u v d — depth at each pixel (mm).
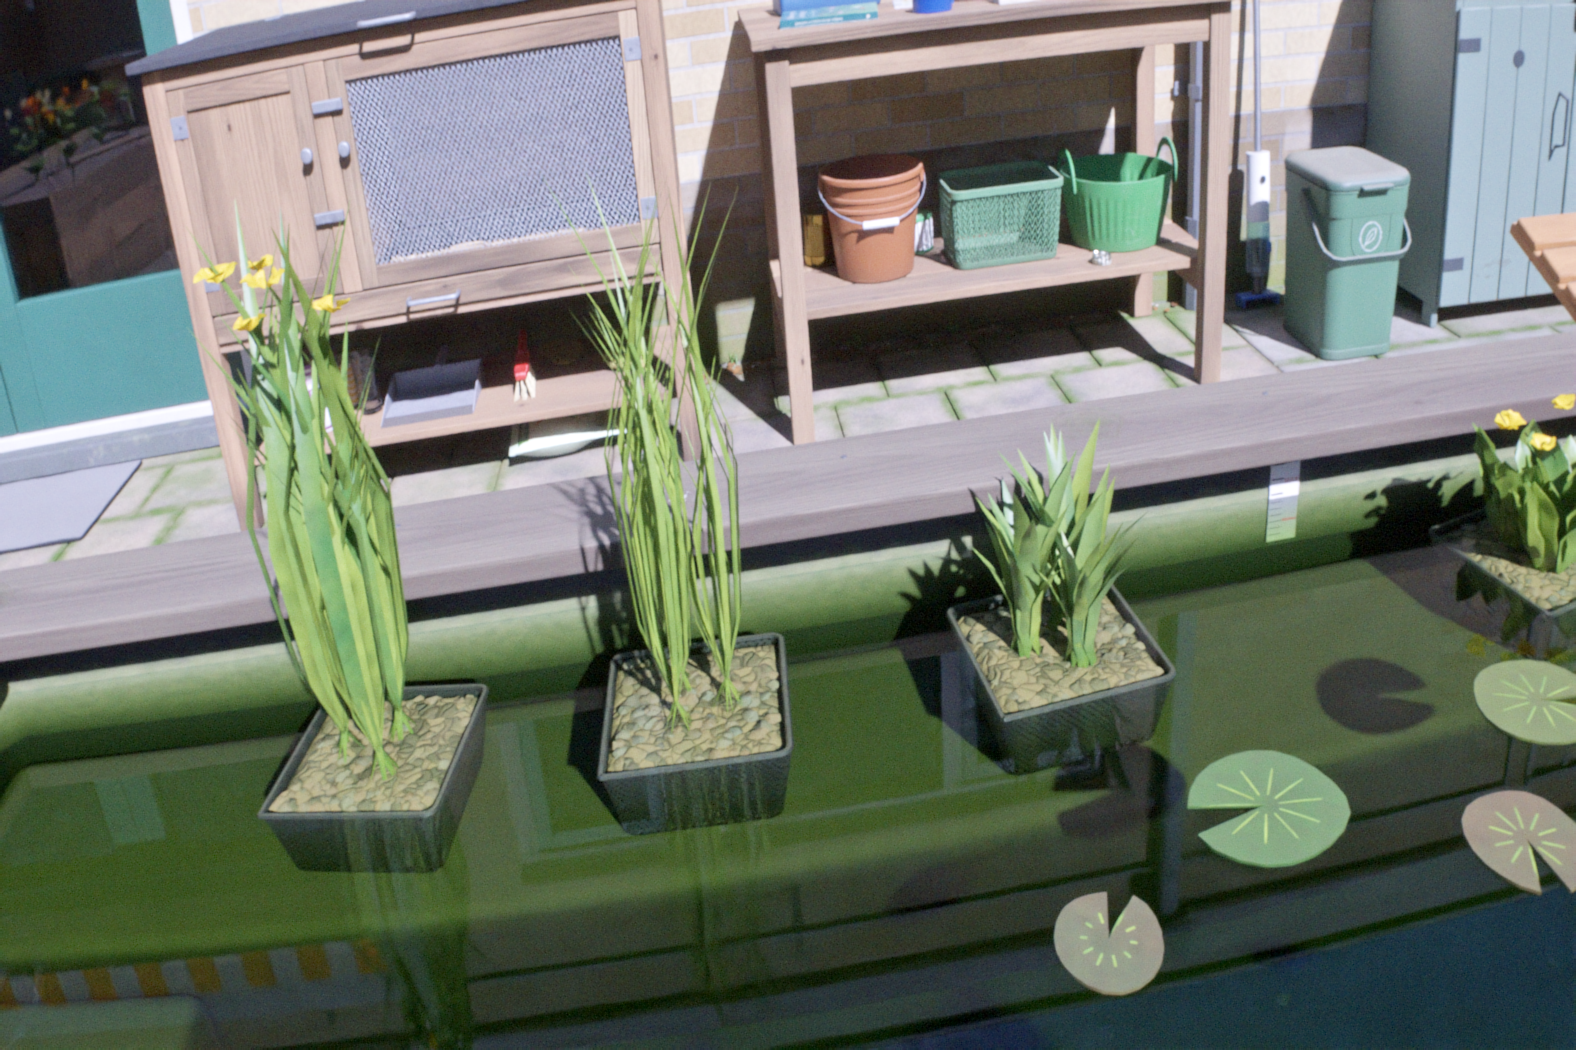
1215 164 2848
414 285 2760
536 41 2608
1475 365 1475
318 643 1185
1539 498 1237
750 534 1341
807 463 1441
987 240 3037
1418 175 3184
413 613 1393
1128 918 920
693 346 1142
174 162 2610
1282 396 1457
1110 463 1357
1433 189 3119
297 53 2562
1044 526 1268
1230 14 2729
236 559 1395
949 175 3181
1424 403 1399
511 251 2759
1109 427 1435
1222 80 2780
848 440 1483
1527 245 2114
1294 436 1366
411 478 3097
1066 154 3058
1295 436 1366
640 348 1164
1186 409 1454
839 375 3355
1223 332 3333
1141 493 1428
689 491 1413
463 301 2783
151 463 3402
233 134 2614
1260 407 1437
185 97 2568
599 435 3065
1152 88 3267
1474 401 1389
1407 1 3126
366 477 1221
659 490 1131
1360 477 1449
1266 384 1491
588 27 2609
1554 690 1070
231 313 2758
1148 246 3072
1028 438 1433
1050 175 3100
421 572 1322
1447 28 2956
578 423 3077
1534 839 920
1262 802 1007
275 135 2625
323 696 1217
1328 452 1375
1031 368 3253
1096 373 3181
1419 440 1383
